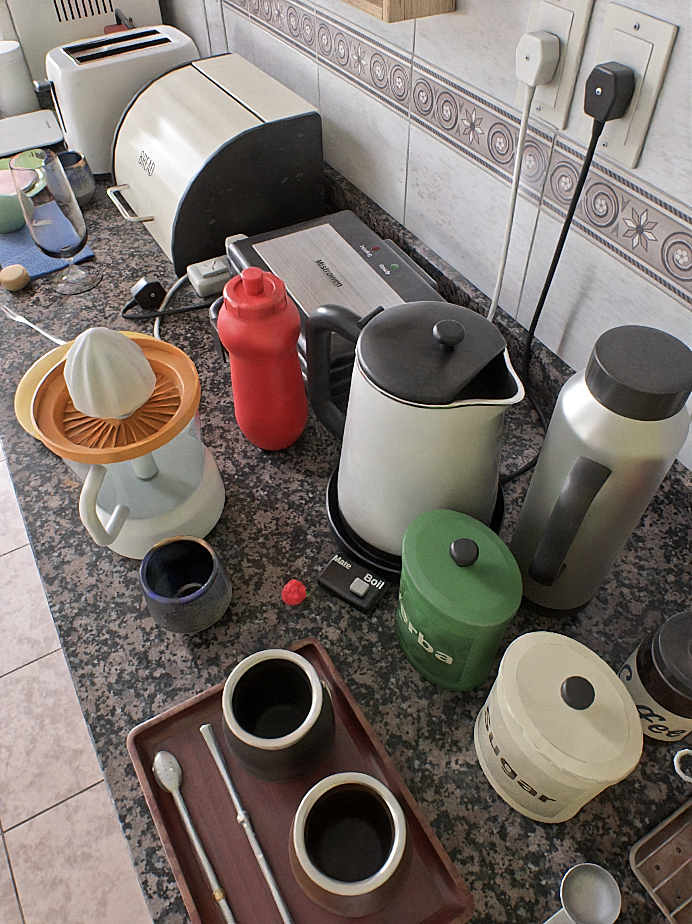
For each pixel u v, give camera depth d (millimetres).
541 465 484
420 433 488
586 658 427
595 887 448
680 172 518
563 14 543
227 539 647
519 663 425
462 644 476
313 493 683
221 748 512
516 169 647
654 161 535
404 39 756
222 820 478
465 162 753
